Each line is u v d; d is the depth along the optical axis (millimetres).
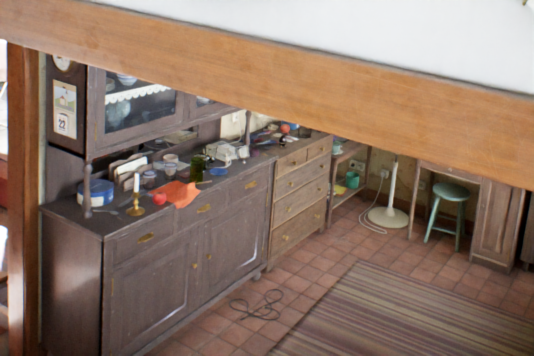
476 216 4609
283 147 4297
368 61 523
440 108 482
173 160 3509
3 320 3497
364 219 5185
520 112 452
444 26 488
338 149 4905
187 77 612
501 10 464
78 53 691
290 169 4260
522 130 453
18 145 2914
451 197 4754
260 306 3870
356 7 524
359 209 5372
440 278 4408
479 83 480
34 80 2873
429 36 495
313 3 545
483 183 4549
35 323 3136
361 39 526
